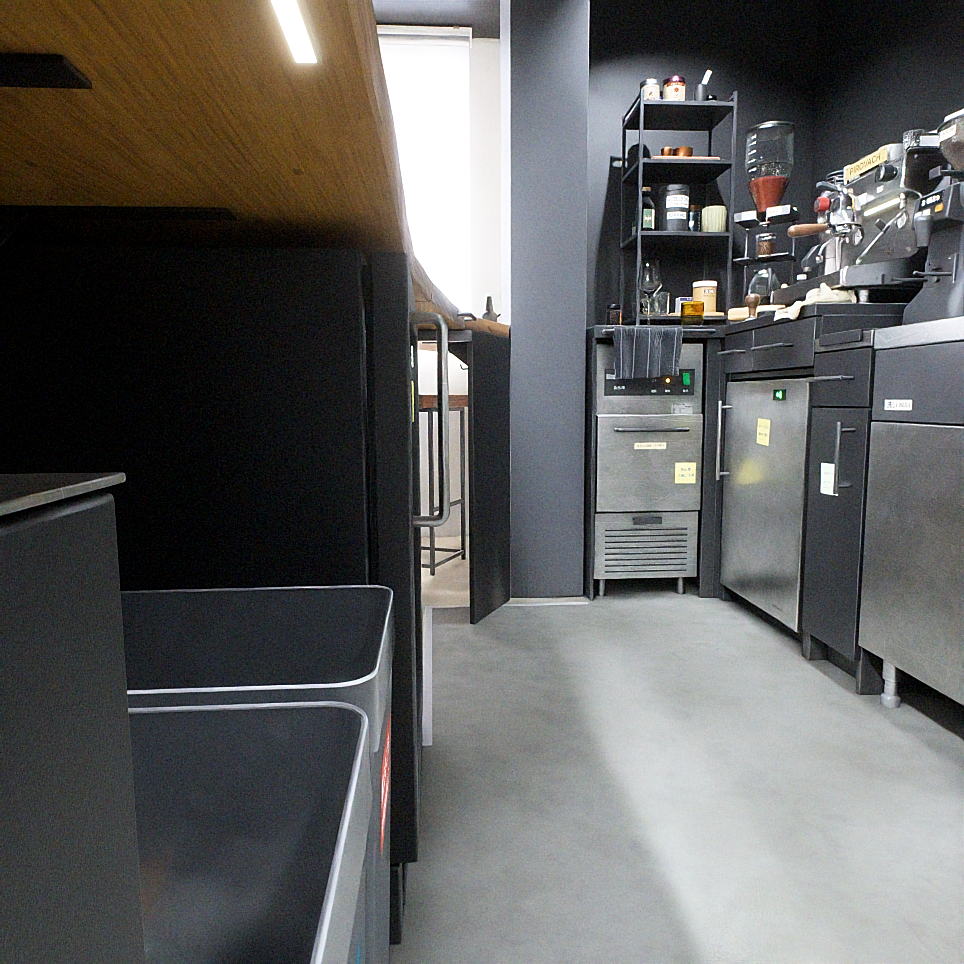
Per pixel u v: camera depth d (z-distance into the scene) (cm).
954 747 141.3
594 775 131.7
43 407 77.5
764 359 207.1
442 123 330.1
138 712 46.5
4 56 40.5
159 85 44.9
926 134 178.6
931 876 103.5
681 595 250.7
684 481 241.5
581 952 89.7
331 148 56.4
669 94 253.1
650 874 104.3
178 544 80.3
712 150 286.1
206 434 79.1
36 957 10.6
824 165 280.5
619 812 119.9
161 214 74.2
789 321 194.4
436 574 283.0
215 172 62.2
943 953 89.2
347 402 79.7
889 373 151.0
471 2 302.8
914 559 143.7
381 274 78.3
